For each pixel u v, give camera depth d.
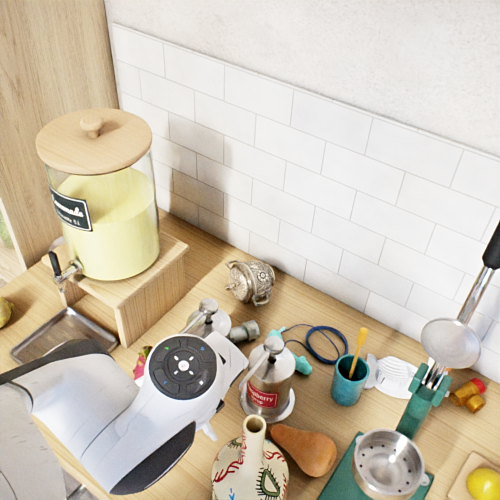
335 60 0.856
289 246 1.162
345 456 0.900
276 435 0.908
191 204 1.286
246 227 1.212
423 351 1.078
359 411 0.975
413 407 0.739
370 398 0.995
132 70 1.141
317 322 1.122
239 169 1.118
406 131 0.843
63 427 0.545
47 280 1.180
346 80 0.864
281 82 0.932
